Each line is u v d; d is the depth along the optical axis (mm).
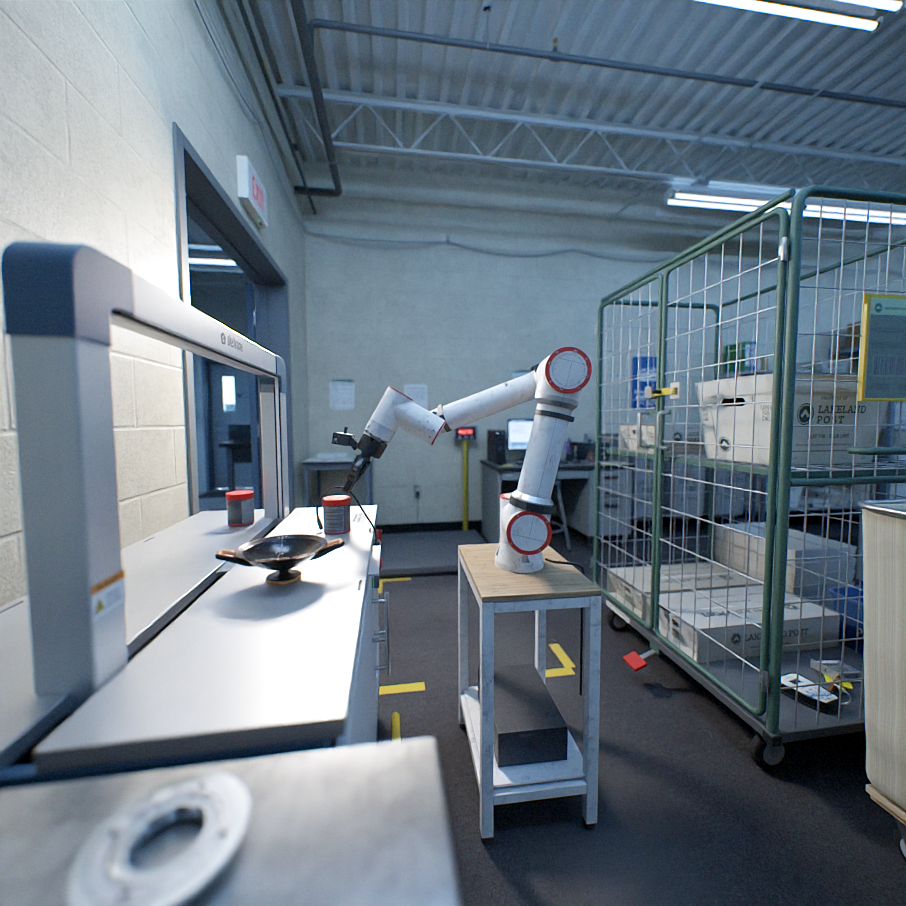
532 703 1244
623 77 2768
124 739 398
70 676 467
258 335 2945
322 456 3543
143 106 1254
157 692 467
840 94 2635
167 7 1401
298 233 3416
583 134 3332
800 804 1181
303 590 748
